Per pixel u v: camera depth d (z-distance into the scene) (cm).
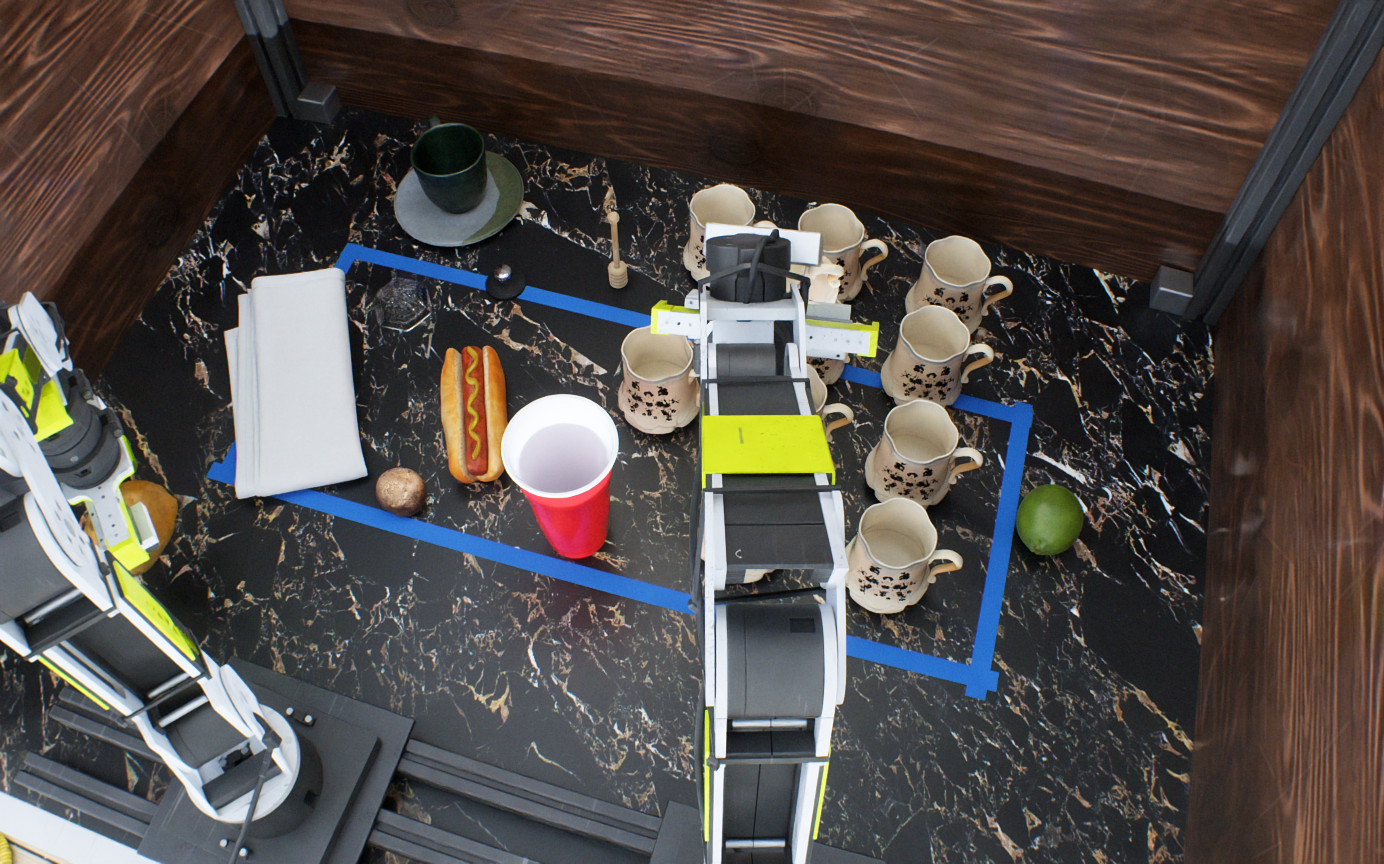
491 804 89.4
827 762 58.3
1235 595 92.5
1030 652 98.0
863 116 114.1
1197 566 102.5
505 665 97.1
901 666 97.3
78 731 92.7
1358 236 82.5
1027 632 99.0
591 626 99.2
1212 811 84.4
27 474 53.8
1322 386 83.8
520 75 123.2
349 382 108.3
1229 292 113.2
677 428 110.5
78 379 78.0
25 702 94.0
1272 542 87.0
